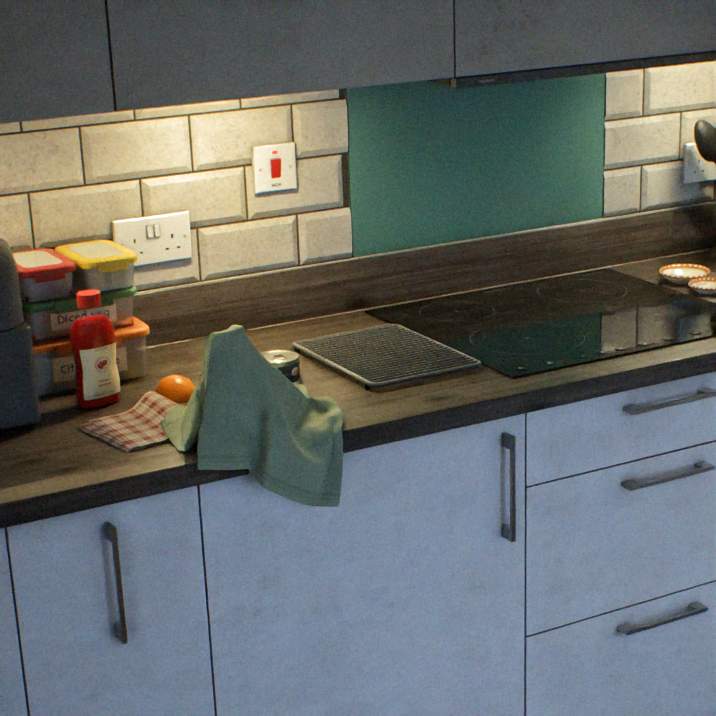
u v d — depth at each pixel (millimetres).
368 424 2630
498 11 2783
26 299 2735
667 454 3007
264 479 2516
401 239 3273
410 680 2861
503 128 3315
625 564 3038
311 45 2627
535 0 2814
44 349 2757
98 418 2662
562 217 3458
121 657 2550
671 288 3374
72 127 2866
